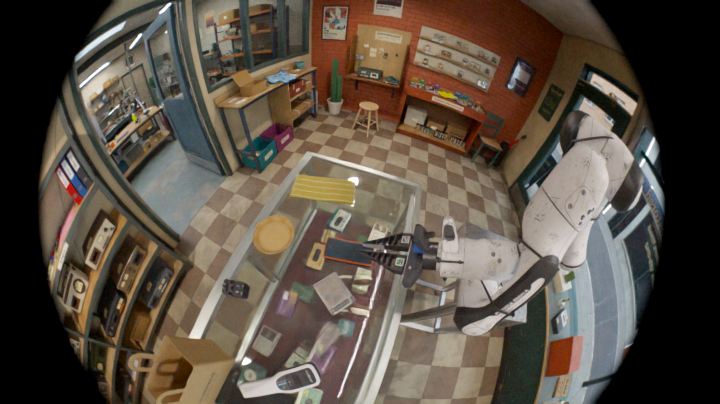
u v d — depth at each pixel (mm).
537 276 170
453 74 2128
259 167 2008
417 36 1893
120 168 1495
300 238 1116
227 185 1915
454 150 2735
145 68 2447
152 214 1021
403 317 987
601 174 83
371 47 2231
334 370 684
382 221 1816
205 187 1865
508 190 2378
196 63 942
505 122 2285
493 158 2475
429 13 1543
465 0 1156
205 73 1089
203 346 288
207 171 2031
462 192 2198
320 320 842
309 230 1161
